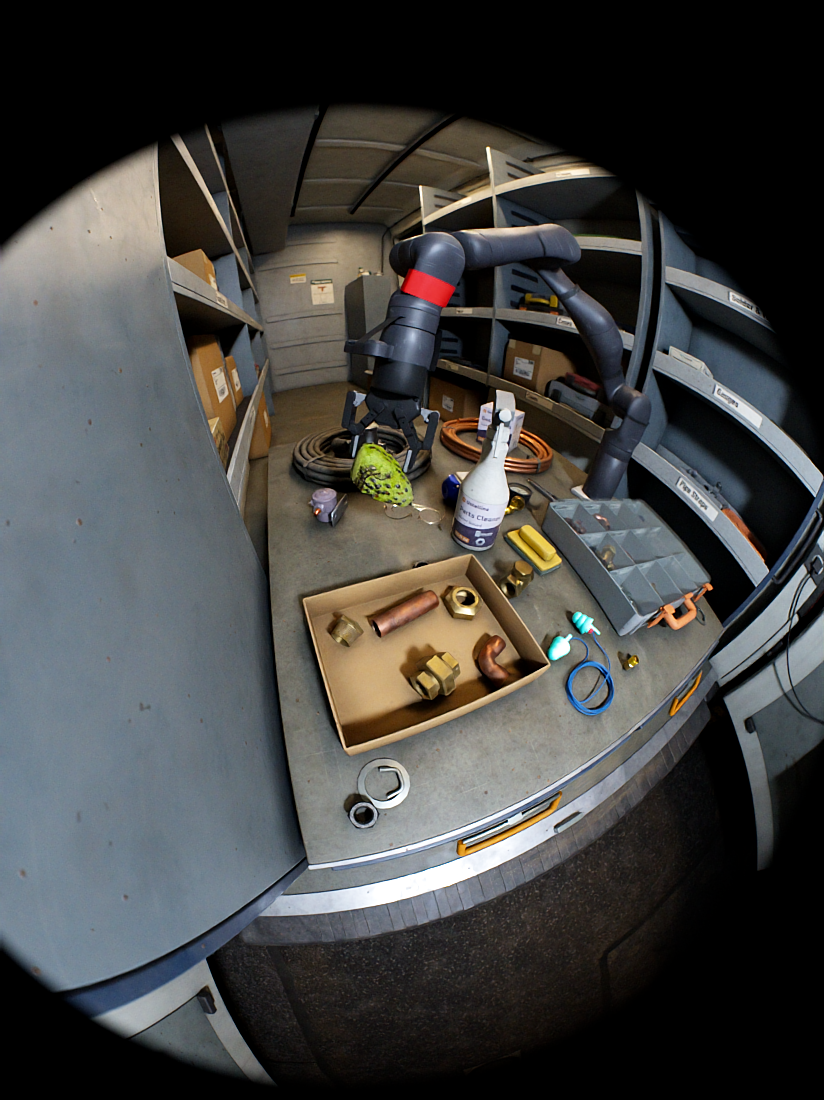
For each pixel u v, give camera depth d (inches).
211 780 6.20
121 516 5.02
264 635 16.92
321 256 57.09
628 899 14.09
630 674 12.55
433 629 15.87
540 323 23.28
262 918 13.57
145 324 4.98
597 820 15.63
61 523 3.16
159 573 6.50
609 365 12.67
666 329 8.31
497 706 12.90
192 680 7.07
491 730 12.19
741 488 10.49
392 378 11.90
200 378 17.60
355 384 97.41
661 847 17.75
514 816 10.38
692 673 12.02
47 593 2.78
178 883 3.08
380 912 14.11
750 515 10.11
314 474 25.52
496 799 10.10
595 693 12.10
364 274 53.29
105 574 4.33
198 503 9.98
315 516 23.35
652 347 12.00
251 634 14.18
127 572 5.09
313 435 30.45
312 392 92.24
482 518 17.34
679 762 26.52
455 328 50.65
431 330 10.07
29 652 2.25
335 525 22.39
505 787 10.37
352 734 12.63
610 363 12.37
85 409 3.44
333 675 14.58
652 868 15.89
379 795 10.88
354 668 14.76
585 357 28.21
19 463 2.06
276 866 7.39
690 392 11.47
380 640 15.69
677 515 21.74
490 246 6.23
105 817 2.51
